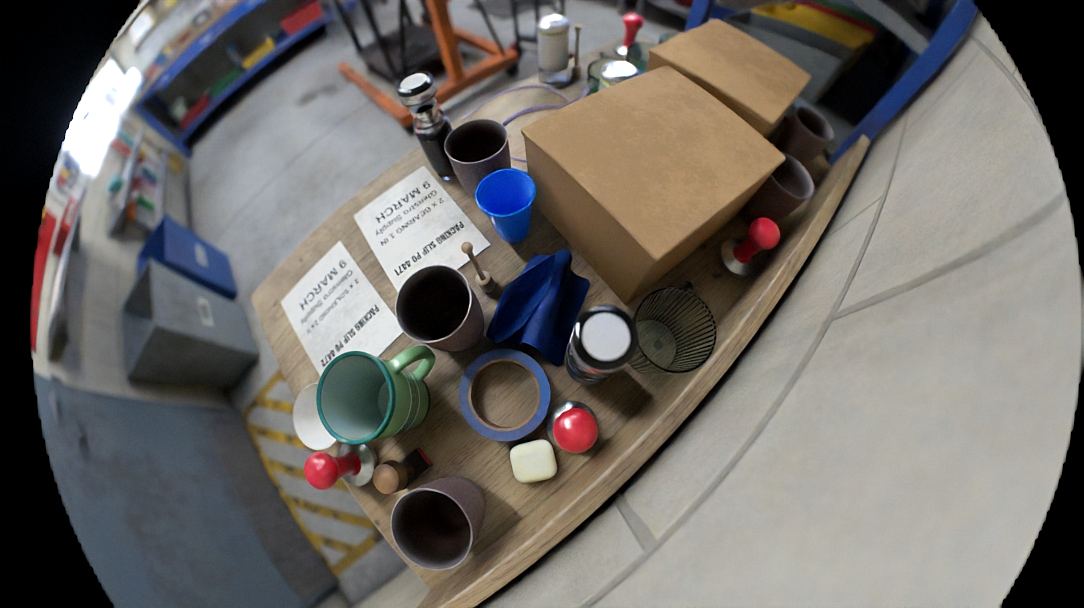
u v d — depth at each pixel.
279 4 1.621
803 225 0.353
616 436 0.336
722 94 0.335
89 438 0.291
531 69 1.669
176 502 0.535
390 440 0.353
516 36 1.536
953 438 0.051
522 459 0.329
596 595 0.148
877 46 0.652
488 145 0.399
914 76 0.232
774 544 0.091
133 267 0.811
